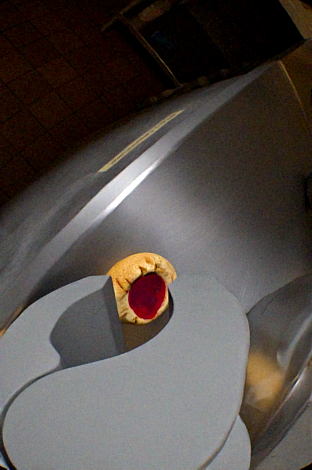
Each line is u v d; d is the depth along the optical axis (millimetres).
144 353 61
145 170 174
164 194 184
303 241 374
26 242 239
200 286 106
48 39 800
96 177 267
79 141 798
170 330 70
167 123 292
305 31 462
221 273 239
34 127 888
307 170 358
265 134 263
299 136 331
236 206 239
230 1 825
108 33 964
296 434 399
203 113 217
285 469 322
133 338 185
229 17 940
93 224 155
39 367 55
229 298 90
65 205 253
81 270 153
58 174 458
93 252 156
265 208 276
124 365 57
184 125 215
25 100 835
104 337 112
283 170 298
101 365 57
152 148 207
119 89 1082
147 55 1132
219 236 229
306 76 367
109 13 926
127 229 169
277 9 732
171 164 184
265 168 268
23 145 878
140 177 171
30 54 779
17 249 242
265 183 270
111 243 163
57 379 51
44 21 750
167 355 60
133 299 163
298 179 334
